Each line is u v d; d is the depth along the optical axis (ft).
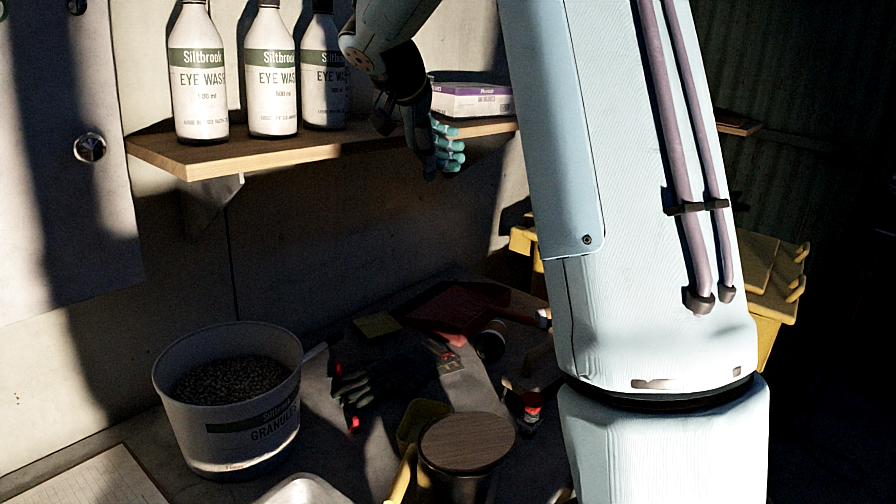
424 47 3.562
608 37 0.675
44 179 1.552
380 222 3.748
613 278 0.687
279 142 2.220
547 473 2.482
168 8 2.122
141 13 2.035
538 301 4.220
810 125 5.845
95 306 2.254
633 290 0.678
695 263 0.639
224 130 2.115
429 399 2.721
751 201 6.549
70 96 1.543
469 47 3.974
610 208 0.685
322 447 2.519
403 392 2.890
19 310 1.589
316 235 3.281
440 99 3.302
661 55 0.639
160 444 2.400
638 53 0.664
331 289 3.543
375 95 2.942
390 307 3.920
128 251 1.873
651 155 0.663
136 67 2.096
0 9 1.270
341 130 2.623
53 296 1.679
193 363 2.479
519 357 3.423
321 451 2.493
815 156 5.940
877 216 5.497
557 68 0.704
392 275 4.058
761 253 4.220
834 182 5.849
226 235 2.745
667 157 0.661
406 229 4.025
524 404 2.665
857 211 5.773
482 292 4.221
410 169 3.844
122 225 1.826
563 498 2.746
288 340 2.558
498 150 4.803
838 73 5.518
